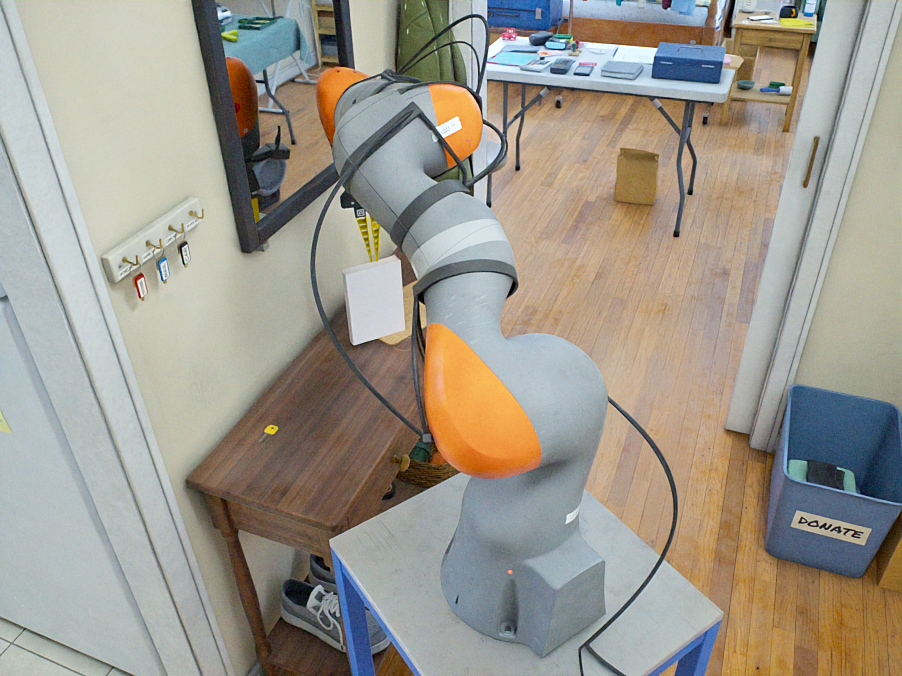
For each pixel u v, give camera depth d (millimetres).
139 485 1328
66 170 1044
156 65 1186
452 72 1927
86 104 1077
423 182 1040
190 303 1382
